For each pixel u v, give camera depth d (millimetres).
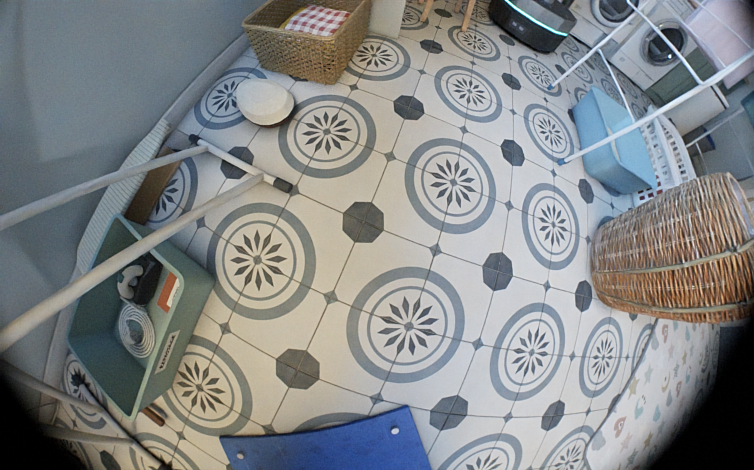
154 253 319
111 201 382
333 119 659
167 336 273
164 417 238
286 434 279
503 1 907
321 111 670
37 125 193
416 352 399
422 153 627
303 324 417
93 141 346
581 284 461
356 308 444
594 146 504
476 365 379
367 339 411
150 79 463
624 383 268
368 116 672
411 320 435
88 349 206
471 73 811
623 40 980
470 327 425
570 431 234
